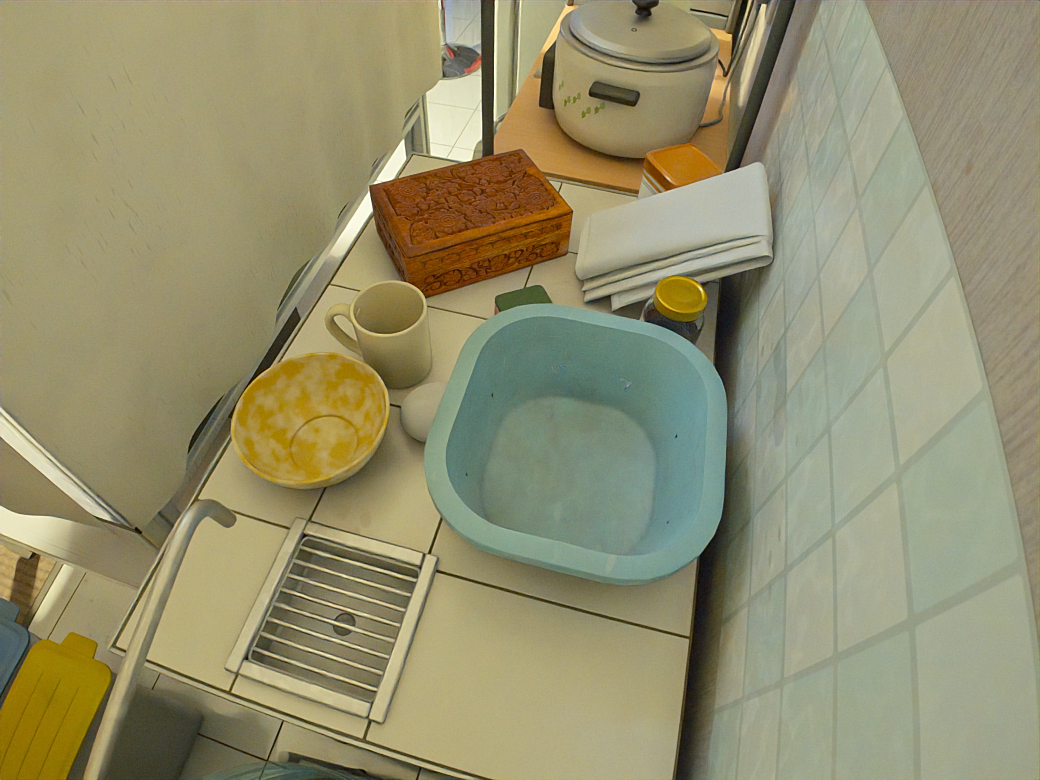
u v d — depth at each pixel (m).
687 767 0.498
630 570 0.439
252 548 0.554
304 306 1.519
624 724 0.481
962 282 0.261
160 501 0.662
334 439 0.620
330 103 0.872
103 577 1.122
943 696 0.206
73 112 0.450
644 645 0.520
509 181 0.785
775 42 0.697
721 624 0.514
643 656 0.514
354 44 0.897
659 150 0.777
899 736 0.225
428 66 1.205
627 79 0.831
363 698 0.484
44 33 0.399
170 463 0.662
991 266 0.240
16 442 0.705
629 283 0.719
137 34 0.479
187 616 0.512
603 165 0.948
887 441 0.302
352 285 0.764
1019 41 0.236
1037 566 0.177
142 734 0.934
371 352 0.619
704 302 0.638
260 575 0.539
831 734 0.280
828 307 0.433
